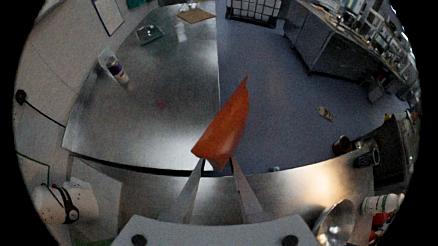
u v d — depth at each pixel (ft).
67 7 0.574
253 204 0.225
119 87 1.524
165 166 1.085
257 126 4.473
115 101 1.415
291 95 5.118
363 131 4.215
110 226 0.721
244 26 7.895
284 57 6.336
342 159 1.087
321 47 4.151
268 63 6.009
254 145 4.164
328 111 4.612
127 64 1.749
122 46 2.211
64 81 1.010
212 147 0.321
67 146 0.984
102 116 1.311
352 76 5.115
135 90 1.487
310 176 1.045
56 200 0.336
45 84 0.647
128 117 1.309
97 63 1.593
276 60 6.161
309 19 4.350
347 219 0.609
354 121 4.509
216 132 0.324
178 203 0.234
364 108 4.913
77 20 0.917
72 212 0.441
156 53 1.829
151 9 3.437
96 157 1.064
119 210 0.861
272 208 0.934
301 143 4.144
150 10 3.378
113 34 2.001
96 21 1.373
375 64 3.658
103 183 0.943
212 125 0.299
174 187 1.034
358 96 5.335
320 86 5.460
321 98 5.101
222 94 5.083
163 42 2.125
